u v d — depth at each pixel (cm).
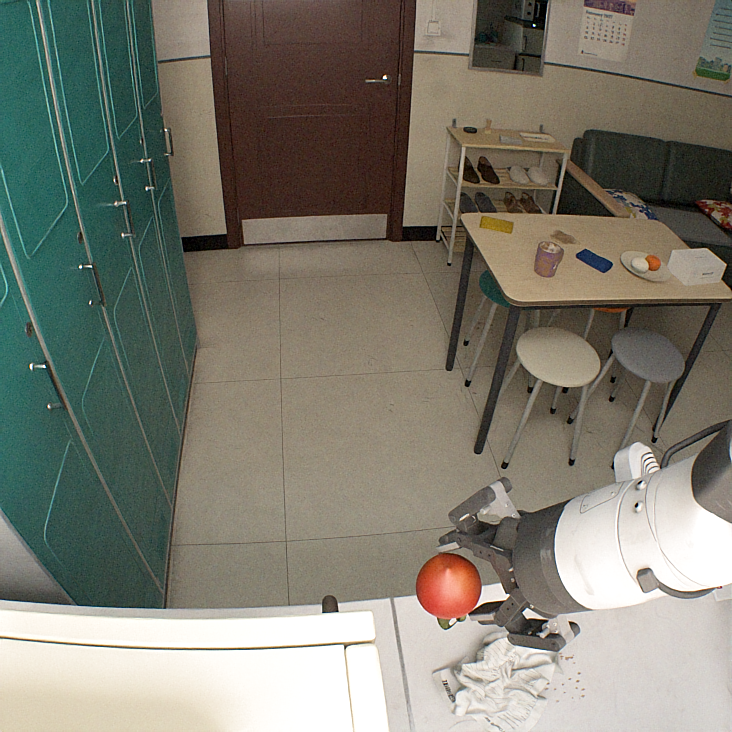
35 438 82.6
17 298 78.5
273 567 169.5
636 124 287.9
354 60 258.2
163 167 184.1
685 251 169.0
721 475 19.3
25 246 81.2
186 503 187.5
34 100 80.1
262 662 35.1
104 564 107.4
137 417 145.5
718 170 284.5
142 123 154.2
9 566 77.4
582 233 190.2
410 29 247.4
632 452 32.7
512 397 229.6
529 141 272.9
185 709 32.0
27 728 29.4
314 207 312.7
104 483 114.2
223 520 182.7
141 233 156.0
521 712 60.9
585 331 215.0
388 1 238.1
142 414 150.0
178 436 194.7
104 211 122.1
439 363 246.1
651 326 270.9
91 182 112.5
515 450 207.2
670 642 66.5
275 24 241.2
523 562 31.8
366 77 264.9
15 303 77.8
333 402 227.0
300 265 308.9
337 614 38.4
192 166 287.8
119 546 118.8
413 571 168.7
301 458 204.4
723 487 19.3
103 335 120.8
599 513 27.2
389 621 72.8
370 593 162.8
